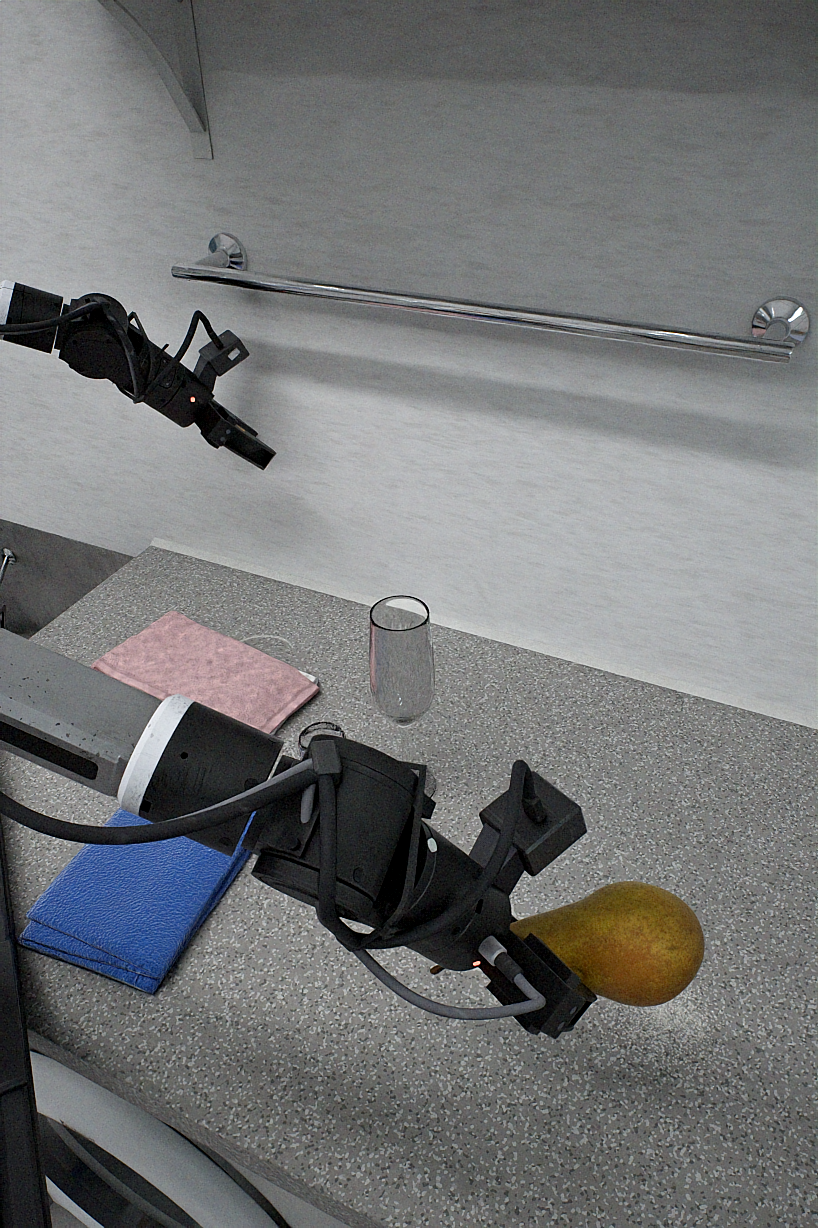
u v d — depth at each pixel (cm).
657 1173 64.7
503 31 77.1
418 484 106.9
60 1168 117.7
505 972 48.1
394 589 117.6
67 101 100.0
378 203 90.4
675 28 71.5
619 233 81.8
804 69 69.3
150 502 129.6
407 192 88.5
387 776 43.0
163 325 111.1
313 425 109.1
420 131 84.8
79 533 140.8
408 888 44.0
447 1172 65.2
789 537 90.1
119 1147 92.5
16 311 90.6
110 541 138.4
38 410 129.7
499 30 77.2
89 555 142.3
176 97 91.0
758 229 76.7
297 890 41.4
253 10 85.5
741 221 76.9
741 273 79.1
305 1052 72.5
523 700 104.2
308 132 89.7
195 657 107.1
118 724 42.2
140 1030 74.3
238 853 86.6
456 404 98.9
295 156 91.6
